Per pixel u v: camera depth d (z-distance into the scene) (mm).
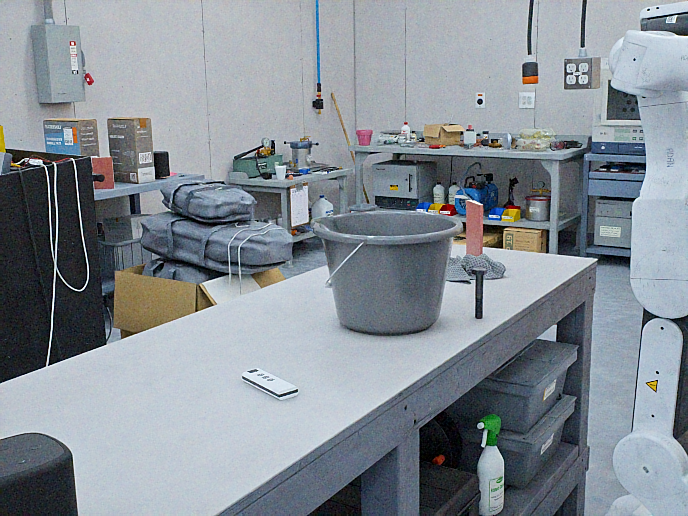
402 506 1673
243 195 3857
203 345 1888
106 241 5329
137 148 4908
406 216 2121
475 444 2460
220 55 6321
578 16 6706
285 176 6441
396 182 7081
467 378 1878
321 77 7454
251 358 1797
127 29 5544
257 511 1261
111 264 5026
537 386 2317
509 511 2305
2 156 2688
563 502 2768
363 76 7858
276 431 1434
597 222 6326
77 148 4688
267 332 1972
